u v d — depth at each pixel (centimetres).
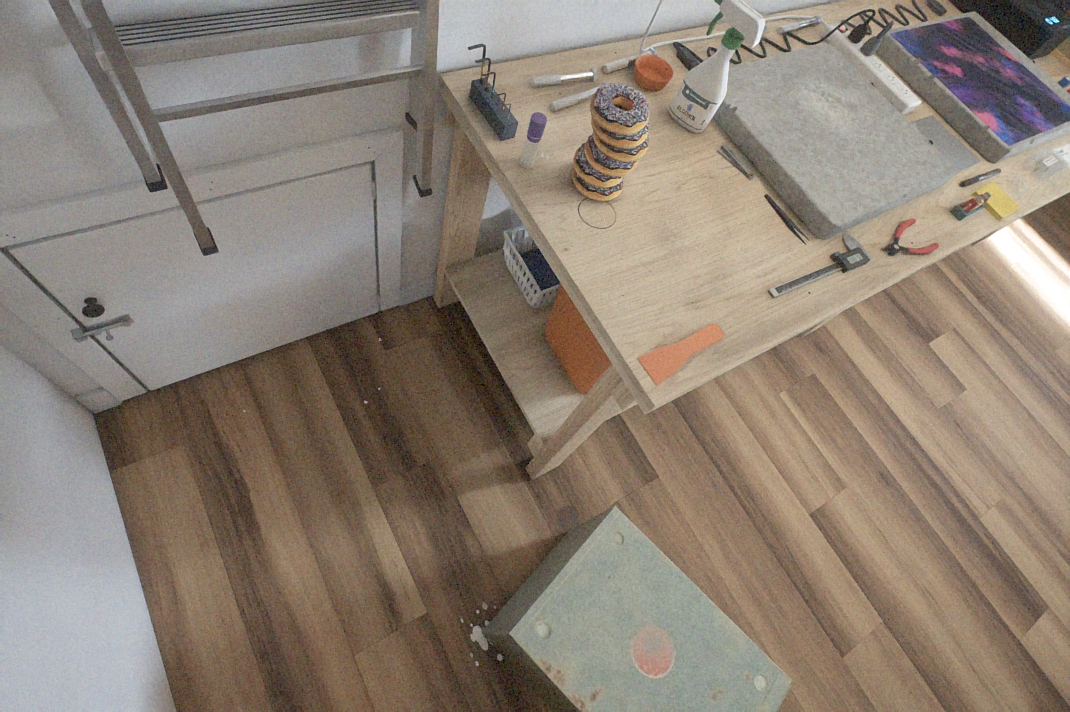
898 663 149.8
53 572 90.3
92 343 114.2
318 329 153.5
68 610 90.1
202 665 118.1
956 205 111.7
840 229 100.1
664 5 115.6
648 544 114.1
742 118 105.3
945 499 176.8
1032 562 173.1
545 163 95.1
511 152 94.5
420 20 77.3
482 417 156.4
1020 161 127.4
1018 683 154.4
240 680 118.3
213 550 128.0
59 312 102.9
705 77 98.7
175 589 123.1
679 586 111.6
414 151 115.6
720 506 159.5
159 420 138.2
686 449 165.4
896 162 109.4
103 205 88.8
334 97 94.9
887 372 195.8
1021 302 228.3
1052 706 153.5
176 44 67.5
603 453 159.2
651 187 97.9
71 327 107.6
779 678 107.6
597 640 103.9
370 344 159.3
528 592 120.0
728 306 89.3
